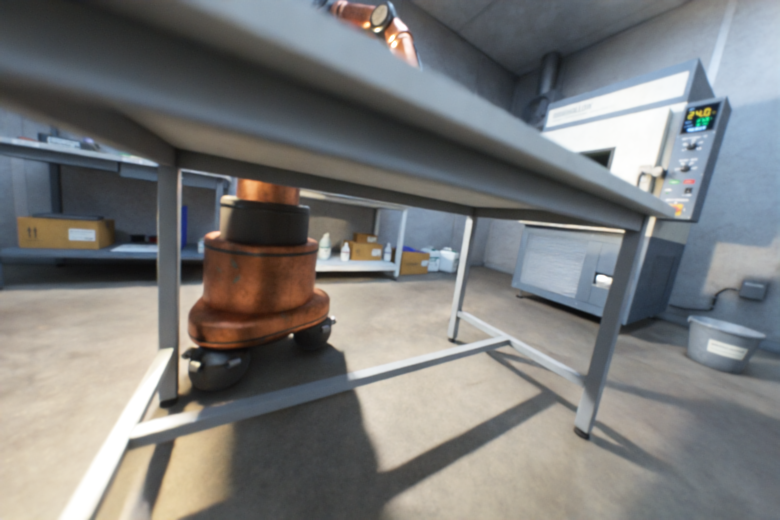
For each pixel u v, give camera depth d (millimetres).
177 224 651
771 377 1420
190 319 757
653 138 1557
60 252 1353
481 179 331
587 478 668
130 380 793
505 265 3770
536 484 634
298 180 787
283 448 640
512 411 880
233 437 651
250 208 792
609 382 1147
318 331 1025
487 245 4064
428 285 2435
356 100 220
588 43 2894
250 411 536
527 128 292
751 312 1922
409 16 2675
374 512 529
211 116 176
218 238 810
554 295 2104
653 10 2392
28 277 1437
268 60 175
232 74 178
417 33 2759
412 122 254
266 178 740
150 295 1414
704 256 2131
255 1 143
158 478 538
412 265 2791
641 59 2534
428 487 593
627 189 484
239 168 701
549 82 3143
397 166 261
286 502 526
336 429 715
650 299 1934
